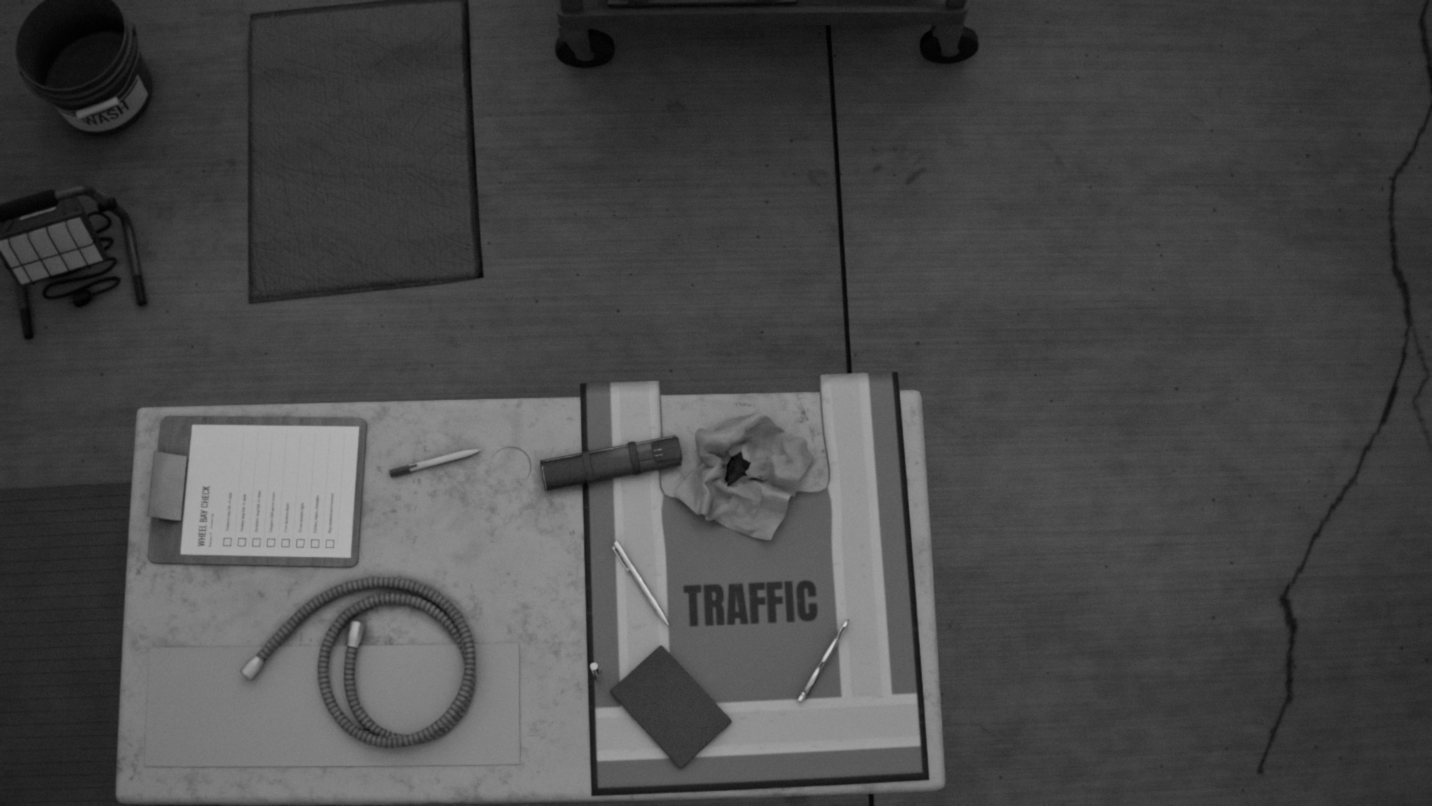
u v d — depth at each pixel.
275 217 3.278
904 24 3.213
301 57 3.373
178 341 3.201
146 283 3.235
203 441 2.375
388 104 3.354
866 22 3.203
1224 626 3.079
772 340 3.225
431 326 3.220
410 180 3.306
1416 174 3.363
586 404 2.405
